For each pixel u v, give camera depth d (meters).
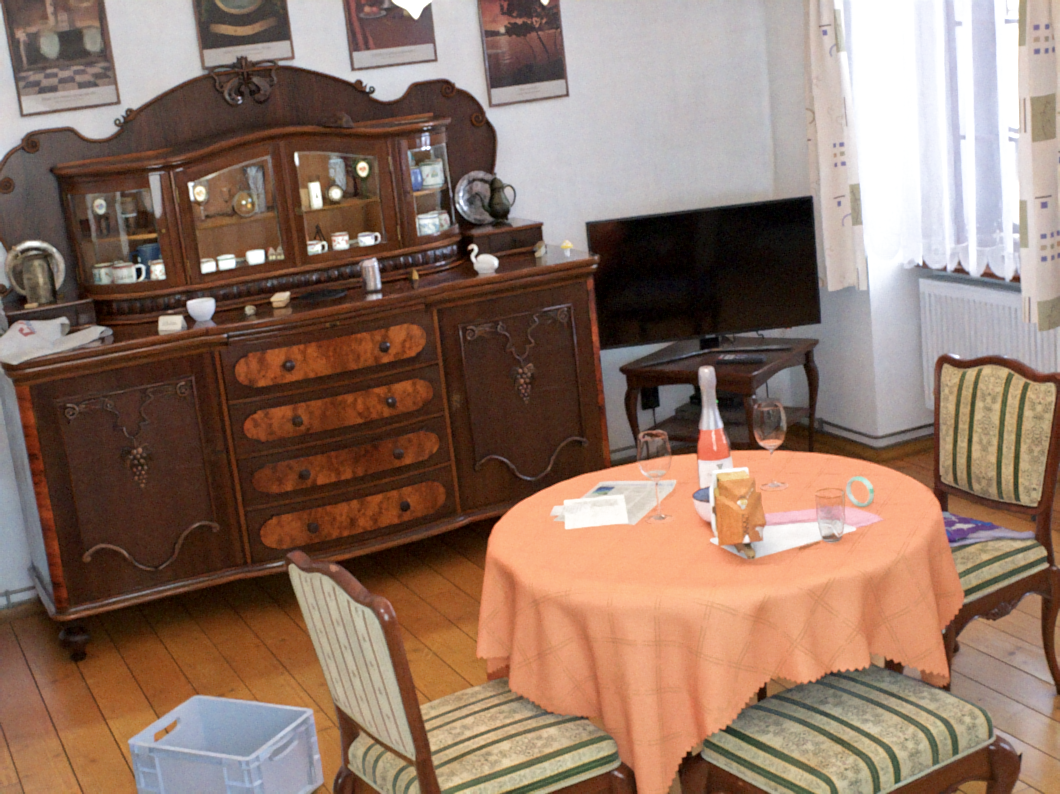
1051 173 5.061
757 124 6.738
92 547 5.201
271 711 4.222
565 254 5.836
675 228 6.154
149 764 4.092
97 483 5.176
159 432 5.234
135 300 5.419
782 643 3.207
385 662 3.043
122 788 4.331
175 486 5.288
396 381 5.511
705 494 3.658
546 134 6.334
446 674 4.859
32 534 5.482
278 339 5.304
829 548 3.377
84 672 5.187
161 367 5.204
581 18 6.312
